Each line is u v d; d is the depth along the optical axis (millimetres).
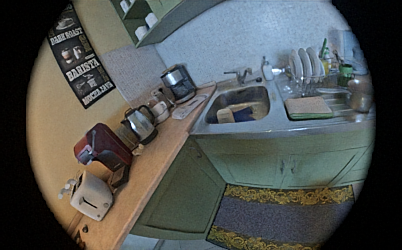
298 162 425
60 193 154
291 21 413
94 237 190
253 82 767
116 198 365
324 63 339
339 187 398
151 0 380
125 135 683
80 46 391
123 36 669
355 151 209
